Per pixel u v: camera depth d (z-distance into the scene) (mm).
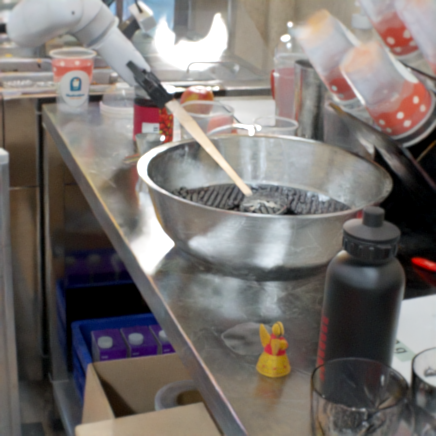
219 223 1105
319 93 1577
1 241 1661
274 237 1103
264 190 1359
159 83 1585
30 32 1431
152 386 1917
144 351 2001
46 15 1392
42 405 2295
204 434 1393
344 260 829
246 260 1128
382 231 814
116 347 1982
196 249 1152
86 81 1853
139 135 1453
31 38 1443
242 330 1048
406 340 990
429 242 1309
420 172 1256
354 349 833
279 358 956
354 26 1684
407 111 1230
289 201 1315
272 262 1127
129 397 1908
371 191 1272
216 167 1374
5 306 1707
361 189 1300
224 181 1381
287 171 1384
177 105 1392
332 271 833
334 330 838
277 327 950
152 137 1461
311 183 1371
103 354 1971
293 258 1126
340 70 1306
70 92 1847
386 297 816
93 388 1801
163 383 1923
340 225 1122
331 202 1320
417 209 1412
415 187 1392
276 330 950
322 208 1302
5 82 2099
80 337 2028
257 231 1098
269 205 1304
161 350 2015
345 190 1330
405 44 1328
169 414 1444
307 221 1095
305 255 1128
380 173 1257
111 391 1888
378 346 834
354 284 813
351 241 817
